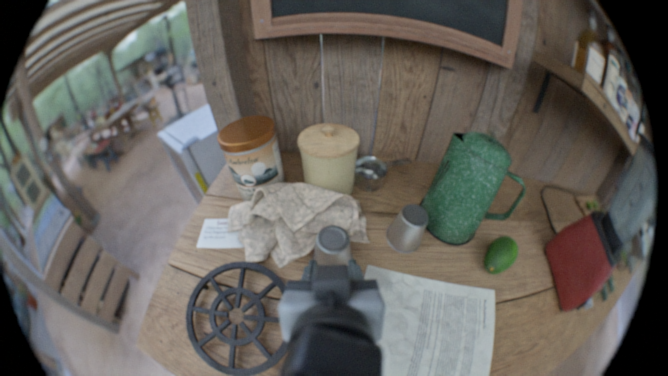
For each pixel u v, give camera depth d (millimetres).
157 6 2308
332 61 399
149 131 3118
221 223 414
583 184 410
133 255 1228
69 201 1717
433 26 282
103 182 2018
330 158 357
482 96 375
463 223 317
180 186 1849
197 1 232
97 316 572
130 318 837
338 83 436
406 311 277
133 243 1315
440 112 438
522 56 258
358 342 109
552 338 146
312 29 309
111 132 3389
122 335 714
